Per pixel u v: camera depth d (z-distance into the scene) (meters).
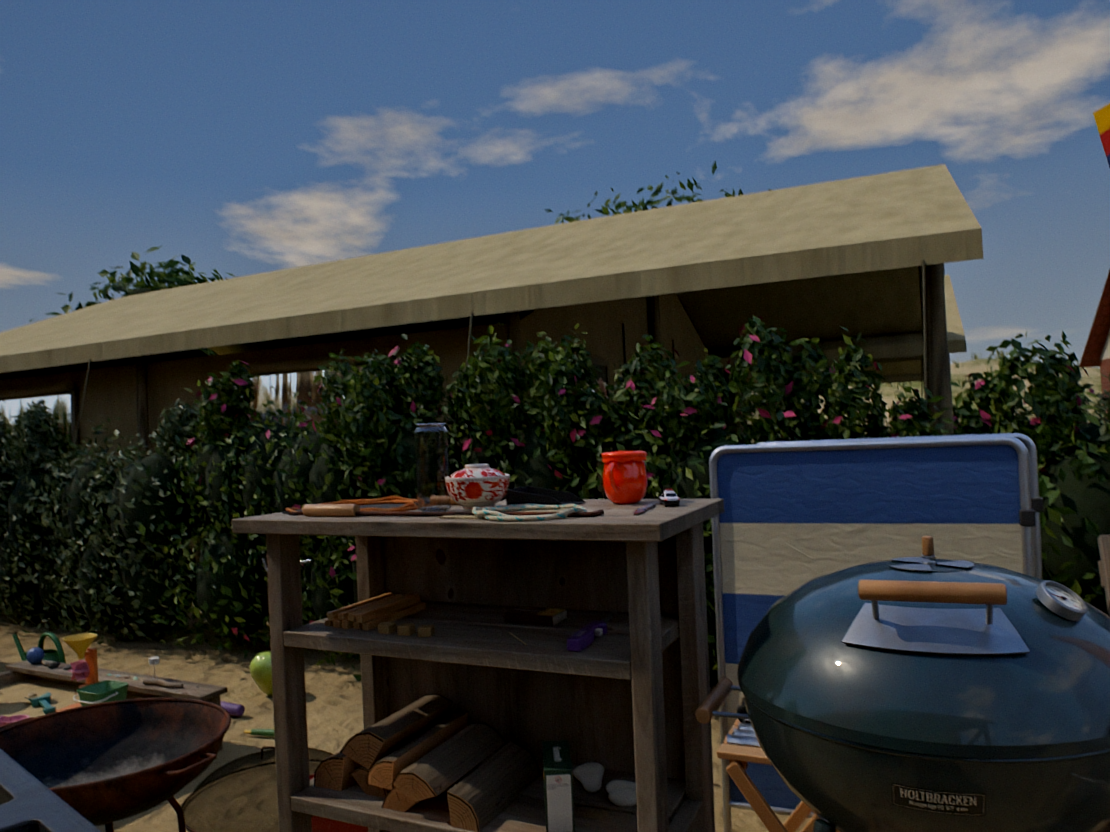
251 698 3.718
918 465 2.019
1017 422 3.010
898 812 0.977
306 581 4.338
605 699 1.662
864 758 0.984
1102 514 2.602
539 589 1.727
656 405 3.435
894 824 0.992
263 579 4.445
